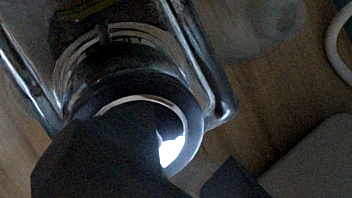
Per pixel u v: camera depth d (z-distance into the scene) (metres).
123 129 0.148
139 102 0.182
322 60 0.462
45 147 0.414
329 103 0.472
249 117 0.454
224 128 0.450
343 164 0.421
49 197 0.105
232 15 0.432
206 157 0.451
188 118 0.187
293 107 0.463
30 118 0.407
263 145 0.463
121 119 0.153
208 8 0.426
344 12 0.440
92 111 0.183
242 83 0.446
